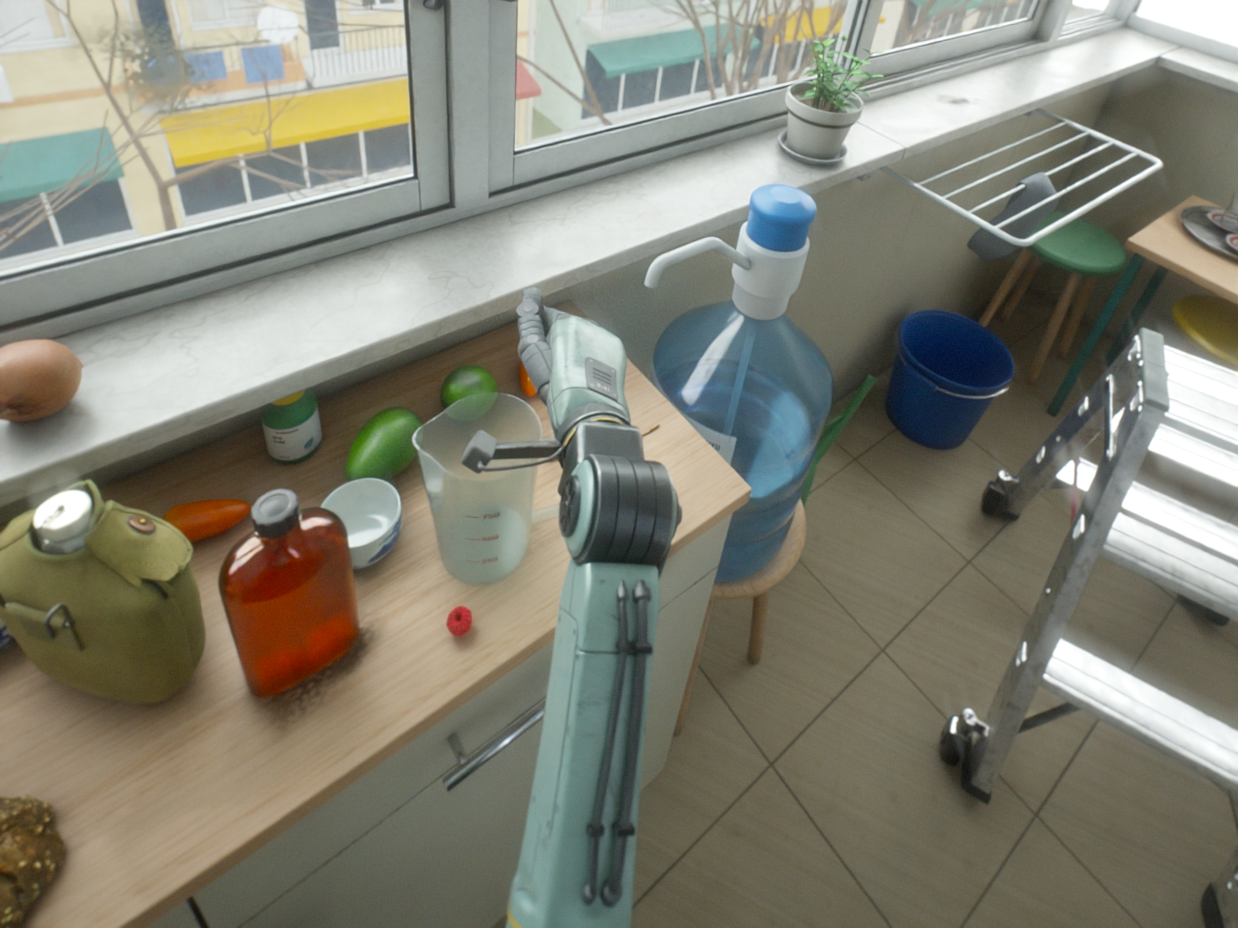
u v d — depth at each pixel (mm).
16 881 527
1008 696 1291
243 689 664
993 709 1347
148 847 569
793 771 1353
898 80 1661
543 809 476
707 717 1408
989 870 1269
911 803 1336
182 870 561
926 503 1871
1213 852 1329
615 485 520
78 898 541
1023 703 1270
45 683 650
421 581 760
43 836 555
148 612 569
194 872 561
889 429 2061
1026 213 1412
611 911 449
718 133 1339
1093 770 1417
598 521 505
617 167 1188
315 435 857
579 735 470
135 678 600
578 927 439
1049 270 2631
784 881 1224
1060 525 1868
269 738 636
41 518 552
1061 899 1248
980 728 1346
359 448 812
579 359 674
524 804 937
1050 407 2178
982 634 1609
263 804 599
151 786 600
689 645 1054
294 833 634
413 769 713
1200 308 1957
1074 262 2073
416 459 878
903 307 2098
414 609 736
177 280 851
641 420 966
